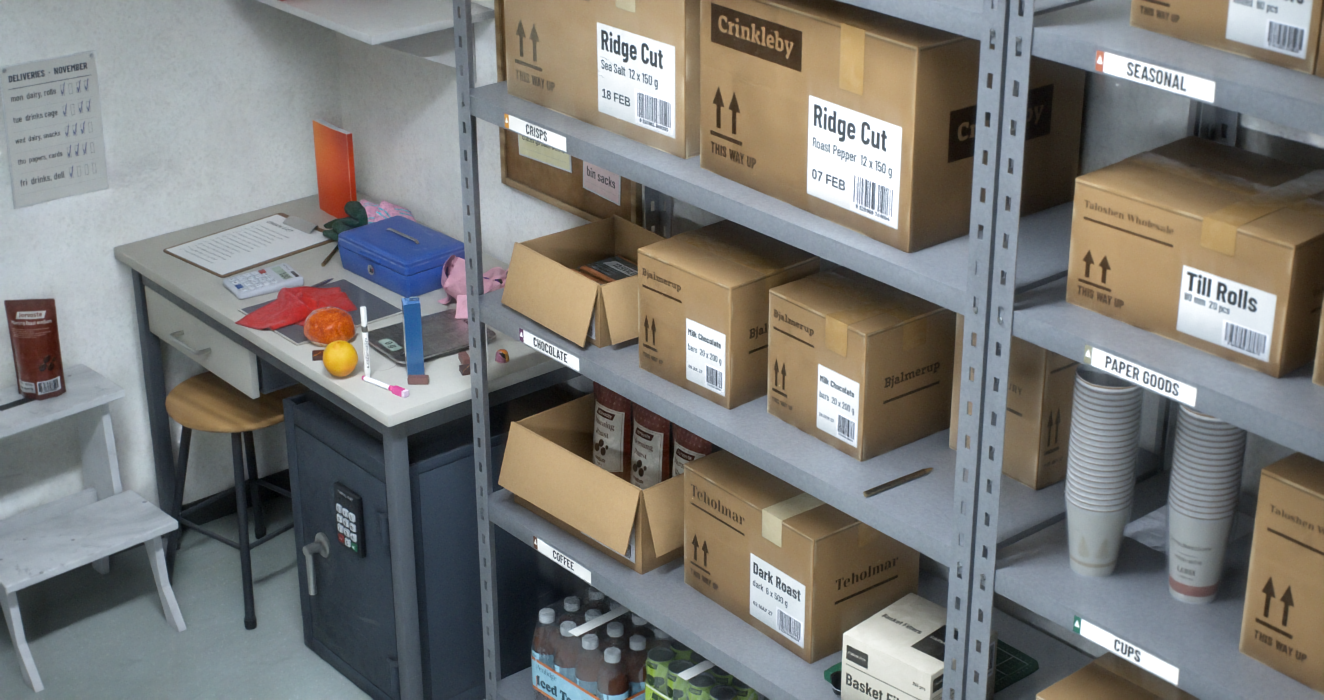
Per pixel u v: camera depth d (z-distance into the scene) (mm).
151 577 4730
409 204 4720
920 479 3084
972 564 2881
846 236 2930
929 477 3089
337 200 4677
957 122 2841
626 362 3470
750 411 3297
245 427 4391
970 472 2826
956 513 2870
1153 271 2585
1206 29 2440
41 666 4399
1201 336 2558
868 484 3071
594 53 3334
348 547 4140
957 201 2894
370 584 4135
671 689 3623
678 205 3944
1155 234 2567
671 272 3313
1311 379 2488
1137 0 2511
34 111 4355
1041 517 2975
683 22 3144
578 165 4142
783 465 3147
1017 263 2832
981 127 2638
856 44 2839
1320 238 2453
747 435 3220
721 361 3281
